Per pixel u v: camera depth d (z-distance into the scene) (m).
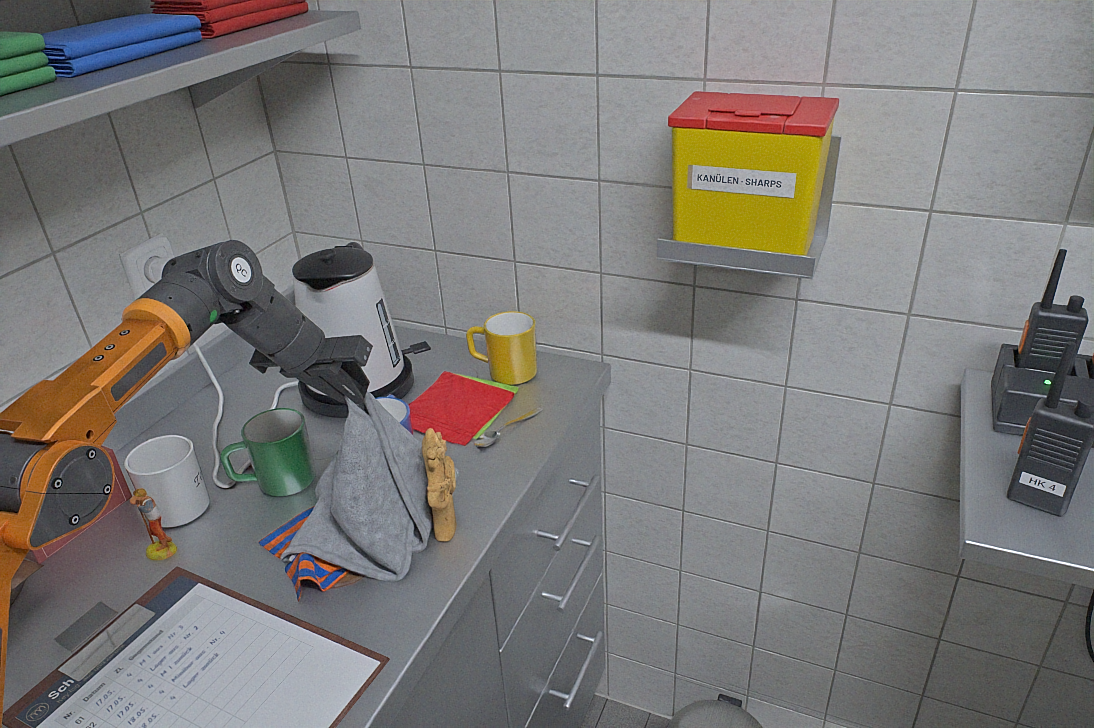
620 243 1.248
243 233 1.390
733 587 1.521
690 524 1.484
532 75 1.167
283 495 1.097
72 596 0.968
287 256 1.501
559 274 1.321
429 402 1.260
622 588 1.644
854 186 1.069
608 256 1.268
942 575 1.323
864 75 0.998
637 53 1.093
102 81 0.829
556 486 1.260
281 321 0.802
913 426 1.210
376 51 1.247
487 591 1.076
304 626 0.906
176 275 0.716
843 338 1.183
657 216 1.201
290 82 1.339
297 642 0.886
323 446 1.193
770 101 0.998
